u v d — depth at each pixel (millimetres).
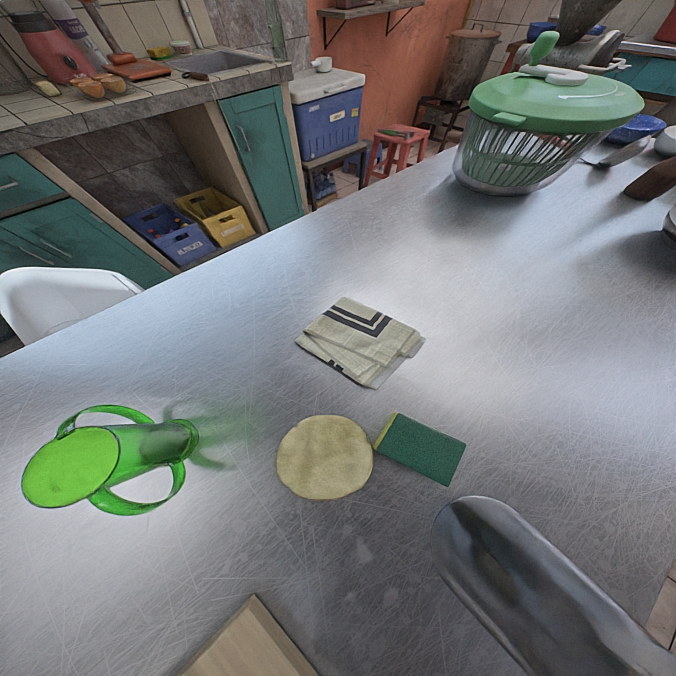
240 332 318
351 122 1432
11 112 734
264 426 257
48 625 185
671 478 228
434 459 219
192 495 227
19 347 1226
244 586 195
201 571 200
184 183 1512
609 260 375
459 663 173
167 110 860
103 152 1183
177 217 1512
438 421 257
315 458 232
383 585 194
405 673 171
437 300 340
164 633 182
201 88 870
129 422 262
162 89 821
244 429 256
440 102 2208
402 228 423
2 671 174
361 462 230
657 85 1235
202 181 1568
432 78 2069
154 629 183
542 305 333
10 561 205
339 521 215
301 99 1160
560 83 336
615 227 415
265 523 215
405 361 293
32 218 864
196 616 187
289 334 315
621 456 238
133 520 218
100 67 931
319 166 1489
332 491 218
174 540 210
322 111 1270
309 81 1212
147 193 1431
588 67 451
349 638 180
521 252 387
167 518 218
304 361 295
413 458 220
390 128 1624
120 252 1144
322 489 219
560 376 281
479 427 253
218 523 216
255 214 1476
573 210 441
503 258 381
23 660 177
